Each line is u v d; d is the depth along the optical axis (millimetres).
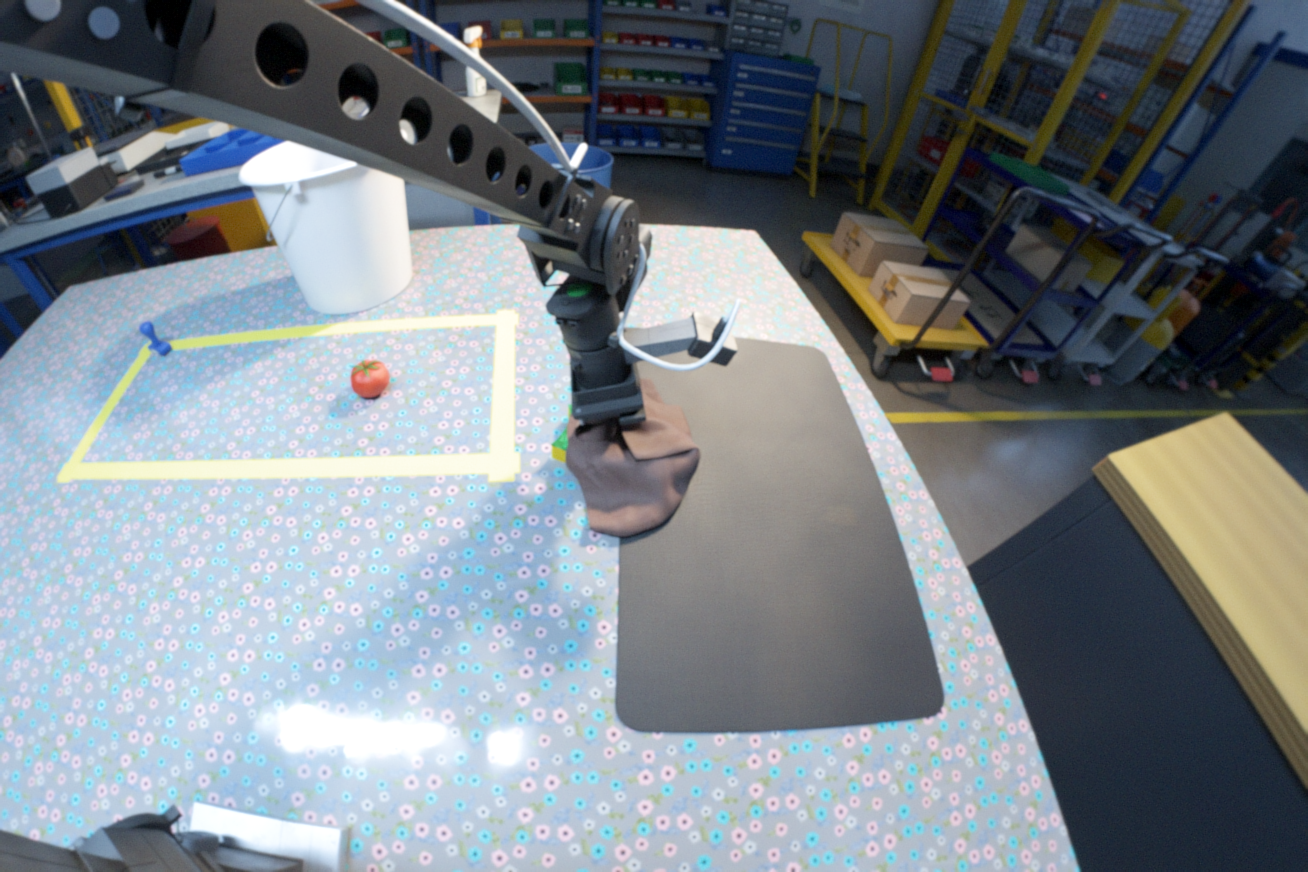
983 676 356
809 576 450
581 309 370
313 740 357
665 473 493
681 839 304
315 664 404
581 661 410
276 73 109
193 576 457
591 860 297
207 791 317
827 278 2249
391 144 129
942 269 2021
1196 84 926
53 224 970
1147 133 1210
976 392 1684
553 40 2514
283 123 98
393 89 119
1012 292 1908
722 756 346
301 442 584
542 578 465
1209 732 219
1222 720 210
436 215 1188
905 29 2469
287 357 699
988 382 1730
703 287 805
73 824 273
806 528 488
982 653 371
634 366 456
